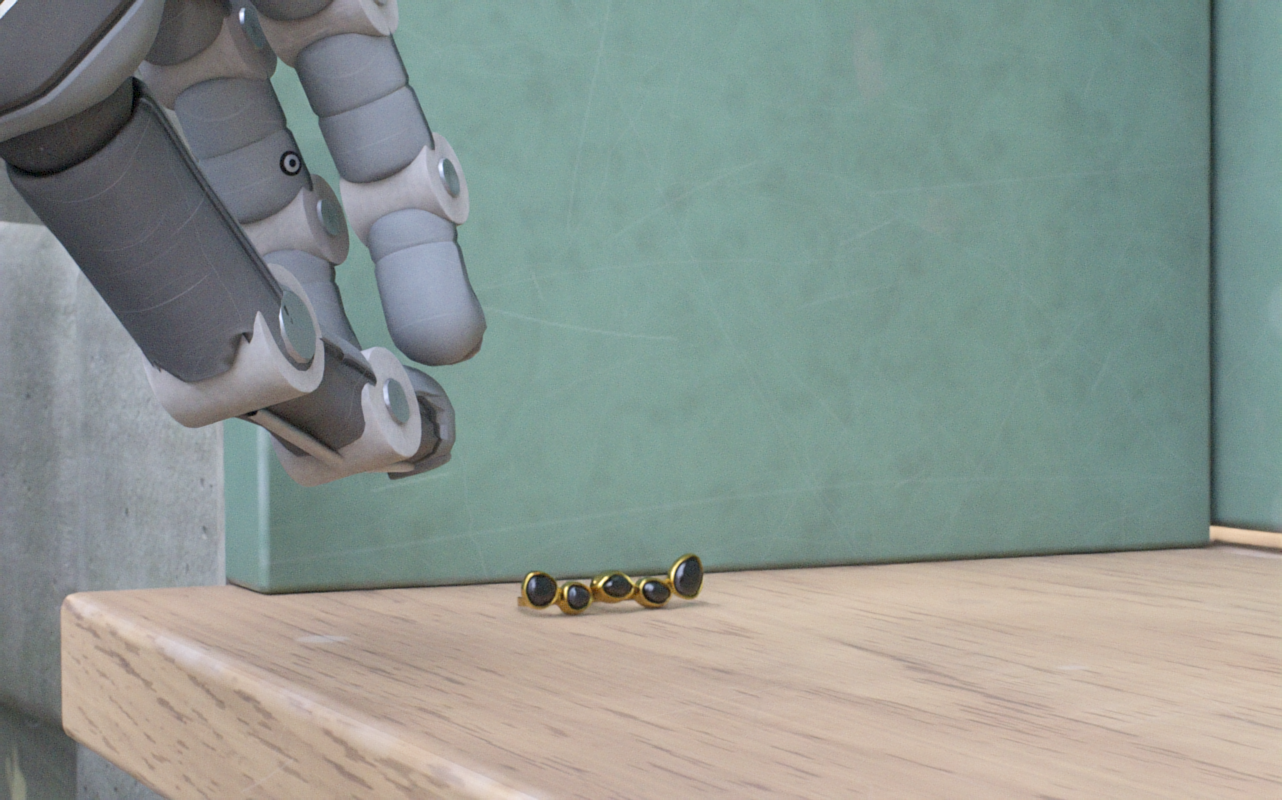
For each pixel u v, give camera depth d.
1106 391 0.535
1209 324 0.545
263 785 0.358
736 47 0.500
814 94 0.507
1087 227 0.532
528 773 0.284
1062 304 0.530
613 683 0.353
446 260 0.370
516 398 0.484
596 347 0.490
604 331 0.491
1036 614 0.430
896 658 0.376
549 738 0.307
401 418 0.358
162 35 0.362
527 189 0.484
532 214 0.484
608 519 0.492
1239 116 0.540
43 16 0.288
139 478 0.550
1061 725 0.314
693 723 0.318
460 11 0.478
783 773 0.283
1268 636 0.399
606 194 0.490
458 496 0.480
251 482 0.470
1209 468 0.546
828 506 0.510
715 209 0.499
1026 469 0.528
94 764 0.594
